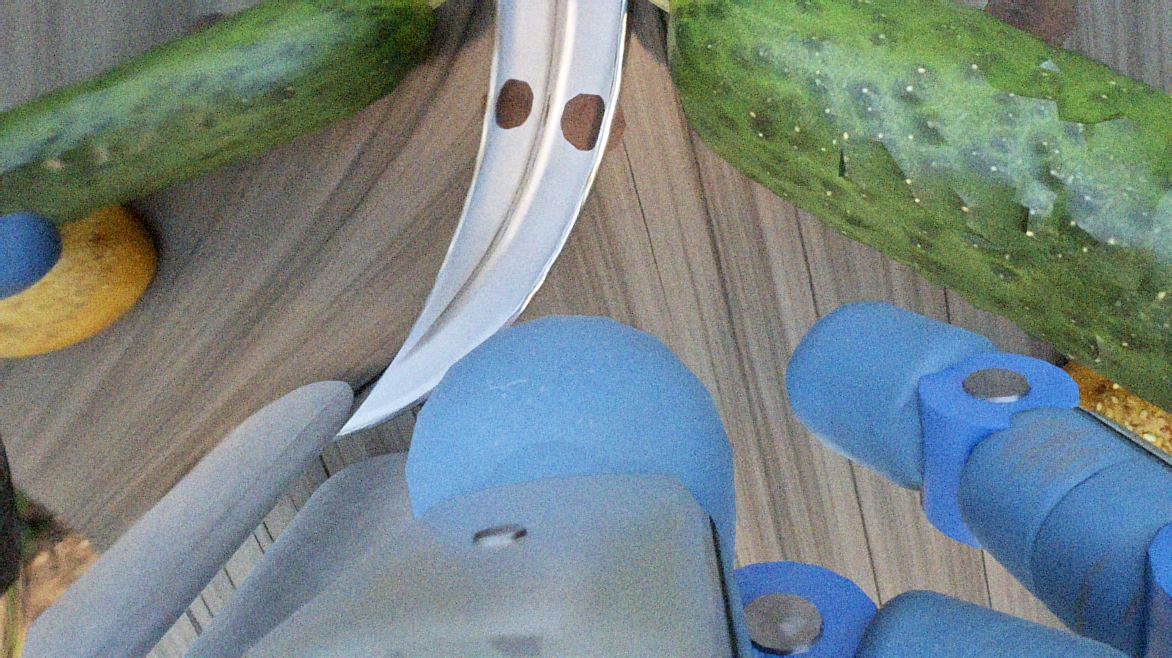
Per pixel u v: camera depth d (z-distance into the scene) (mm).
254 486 133
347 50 119
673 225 230
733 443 253
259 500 141
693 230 230
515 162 212
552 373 54
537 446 52
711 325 239
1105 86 149
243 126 99
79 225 79
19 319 74
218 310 101
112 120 81
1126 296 140
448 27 150
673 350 245
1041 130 145
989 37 158
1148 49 188
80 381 82
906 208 161
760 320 235
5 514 77
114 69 81
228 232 100
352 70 121
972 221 153
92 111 79
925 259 168
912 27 158
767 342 237
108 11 80
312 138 114
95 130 79
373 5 125
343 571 236
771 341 237
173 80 88
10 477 77
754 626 77
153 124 86
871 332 115
